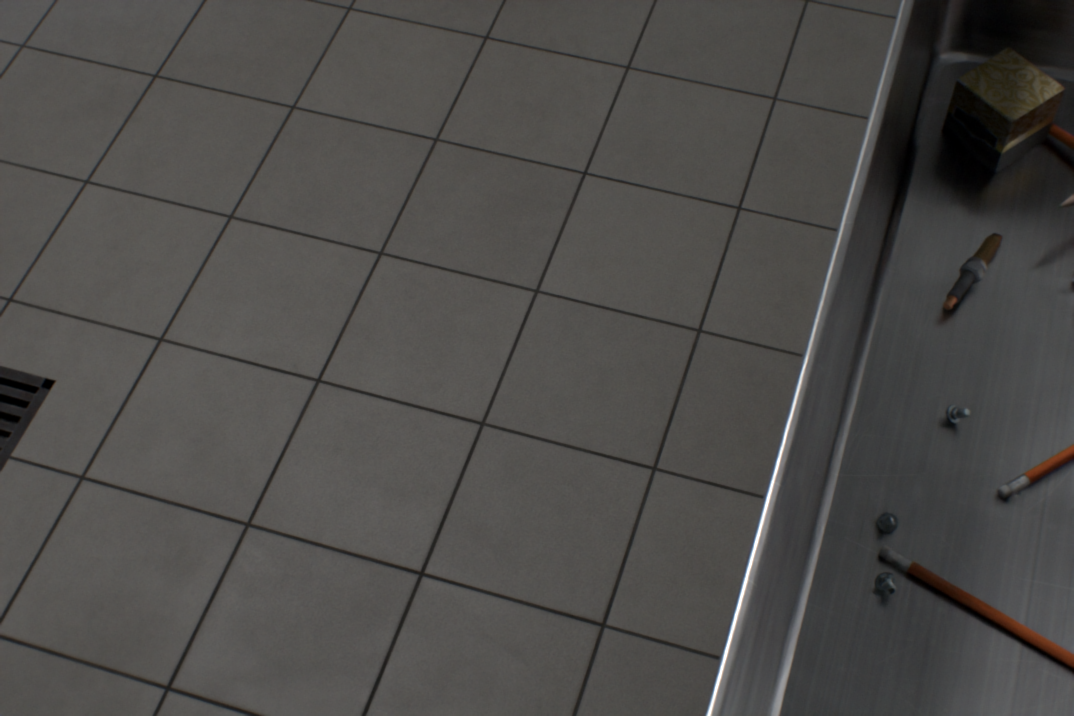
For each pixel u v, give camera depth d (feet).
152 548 5.441
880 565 2.927
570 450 5.646
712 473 5.580
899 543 2.954
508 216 6.299
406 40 6.904
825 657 2.821
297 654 5.198
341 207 6.342
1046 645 2.802
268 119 6.637
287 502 5.539
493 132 6.571
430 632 5.237
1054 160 3.513
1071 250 3.361
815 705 2.768
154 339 5.969
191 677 5.156
